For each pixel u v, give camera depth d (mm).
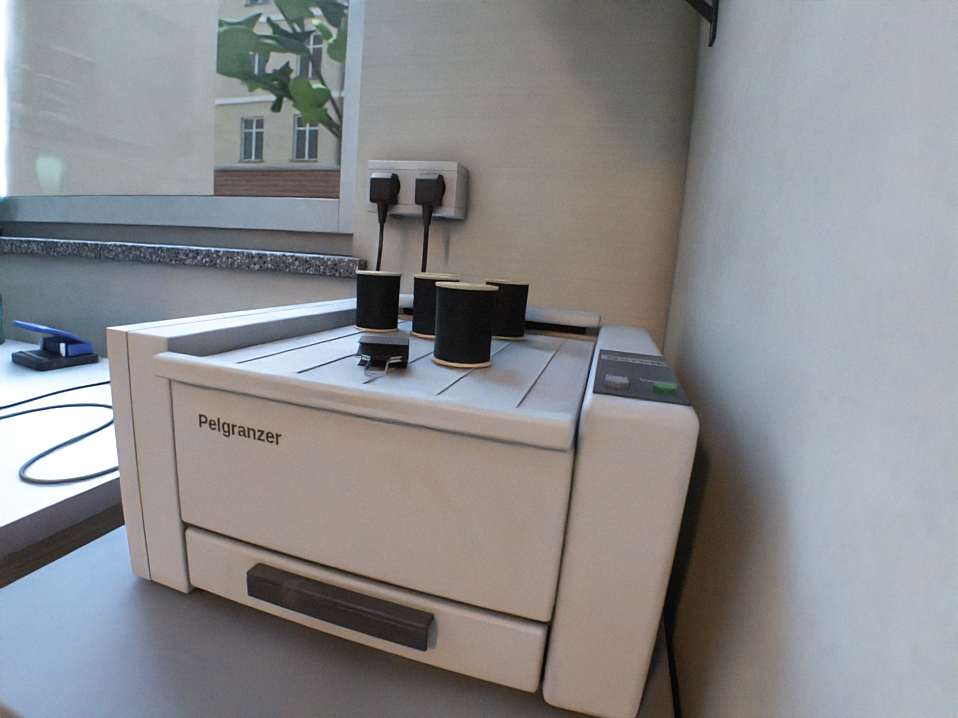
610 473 226
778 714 159
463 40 691
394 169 697
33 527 360
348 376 293
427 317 444
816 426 173
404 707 260
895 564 112
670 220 658
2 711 220
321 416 264
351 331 457
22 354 771
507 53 678
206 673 266
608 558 233
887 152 139
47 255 1001
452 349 336
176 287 909
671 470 218
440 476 250
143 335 292
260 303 860
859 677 117
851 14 166
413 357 362
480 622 259
